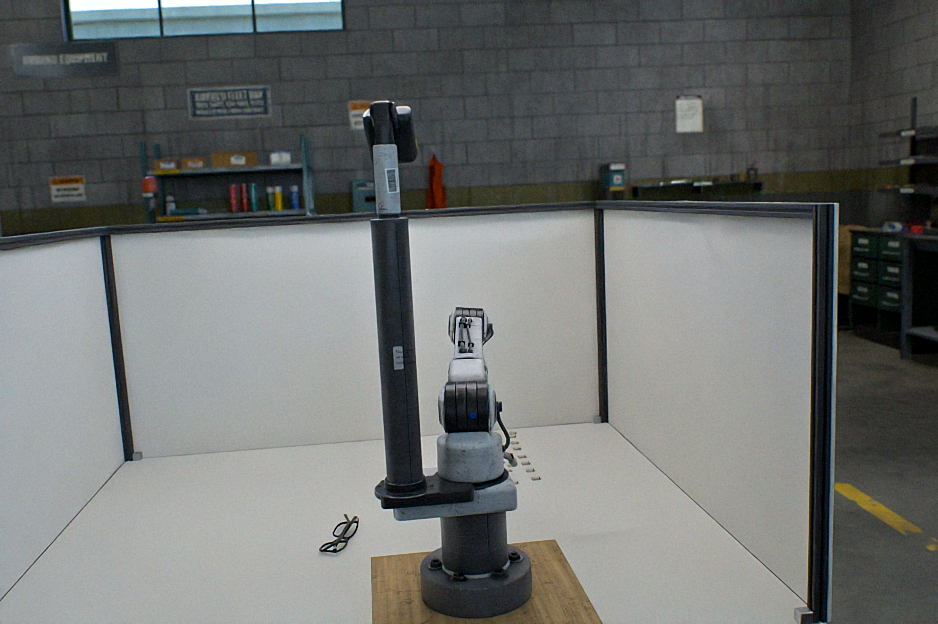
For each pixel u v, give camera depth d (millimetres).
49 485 1583
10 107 7073
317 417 2126
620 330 2043
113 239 2008
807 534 1199
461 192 7496
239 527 1609
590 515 1585
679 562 1368
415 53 7295
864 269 6667
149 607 1301
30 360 1534
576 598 1234
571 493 1704
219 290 2054
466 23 7297
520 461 1922
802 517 1210
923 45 6573
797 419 1207
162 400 2074
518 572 1228
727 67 7542
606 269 2129
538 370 2179
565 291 2158
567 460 1913
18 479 1448
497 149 7470
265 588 1348
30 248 1567
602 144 7544
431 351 2138
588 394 2204
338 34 7218
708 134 7613
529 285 2145
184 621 1252
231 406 2096
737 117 7614
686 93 7543
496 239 2118
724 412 1461
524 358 2170
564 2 7342
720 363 1465
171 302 2044
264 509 1698
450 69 7340
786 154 7700
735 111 7605
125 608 1301
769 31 7529
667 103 7542
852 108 7653
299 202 7389
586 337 2182
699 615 1197
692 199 7683
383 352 1148
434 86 7349
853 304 6935
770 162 7698
